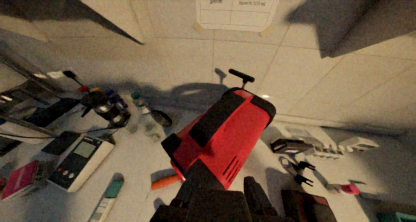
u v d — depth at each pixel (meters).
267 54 0.301
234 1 0.224
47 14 0.307
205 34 0.289
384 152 0.397
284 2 0.211
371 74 0.282
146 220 0.265
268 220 0.055
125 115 0.472
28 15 0.318
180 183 0.328
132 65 0.418
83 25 0.319
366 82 0.303
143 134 0.453
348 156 0.387
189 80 0.432
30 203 0.276
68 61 0.460
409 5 0.143
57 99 0.612
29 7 0.298
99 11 0.192
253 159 0.384
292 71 0.325
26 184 0.271
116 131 0.460
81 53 0.411
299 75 0.330
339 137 0.448
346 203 0.288
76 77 0.534
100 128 0.469
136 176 0.338
